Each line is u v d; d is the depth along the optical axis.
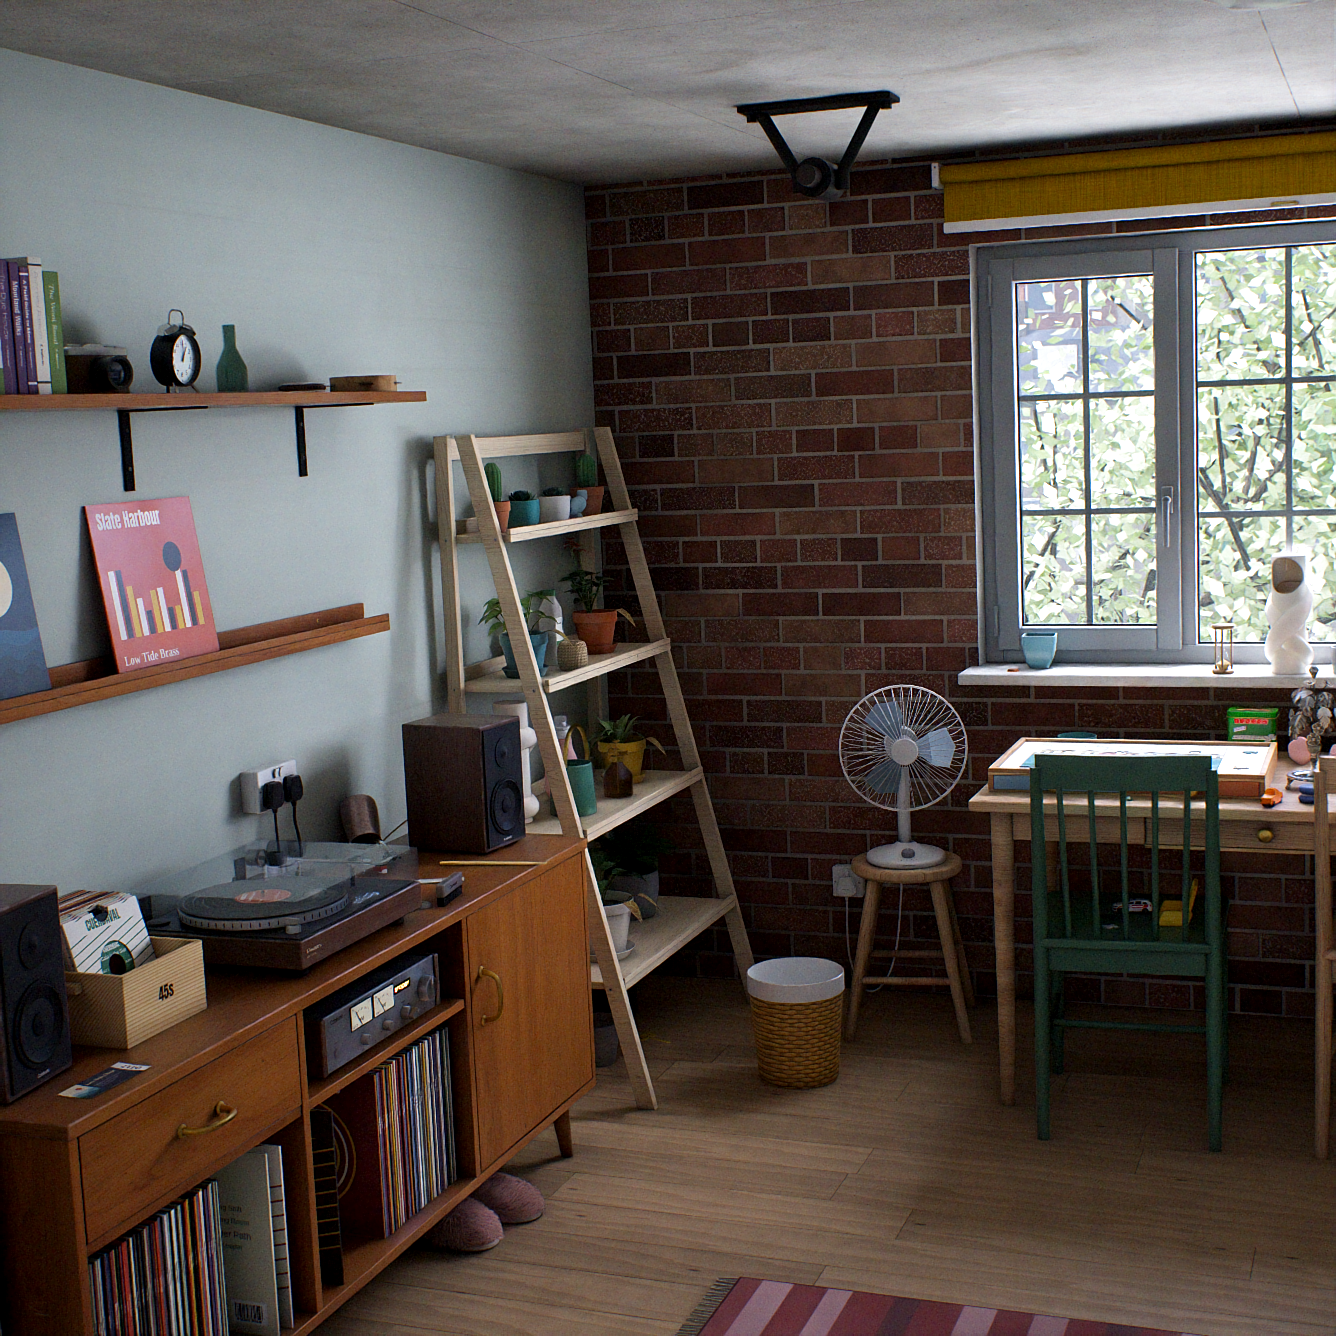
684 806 5.617
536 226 5.177
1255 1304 3.495
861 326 5.242
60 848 3.355
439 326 4.660
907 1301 3.553
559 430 5.323
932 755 5.066
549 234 5.255
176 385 3.455
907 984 5.023
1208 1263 3.667
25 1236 2.687
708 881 5.622
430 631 4.624
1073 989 5.275
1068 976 5.280
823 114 4.329
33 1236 2.682
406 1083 3.608
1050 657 5.125
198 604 3.674
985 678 5.095
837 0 3.123
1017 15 3.309
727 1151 4.327
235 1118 3.015
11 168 3.230
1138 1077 4.684
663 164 5.071
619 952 4.825
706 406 5.431
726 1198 4.069
